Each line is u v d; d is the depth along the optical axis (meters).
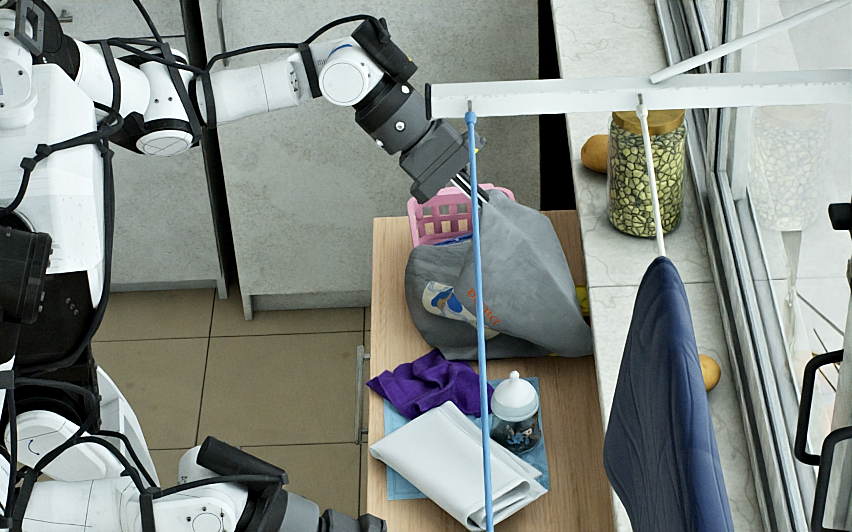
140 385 3.667
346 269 3.691
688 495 1.079
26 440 2.154
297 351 3.724
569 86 1.338
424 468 2.265
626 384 1.279
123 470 2.229
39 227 1.898
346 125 3.457
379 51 2.321
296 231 3.626
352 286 3.721
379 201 3.577
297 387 3.639
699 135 2.590
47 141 1.921
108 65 2.253
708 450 1.111
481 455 2.257
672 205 2.415
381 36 2.307
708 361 2.176
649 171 1.278
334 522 1.977
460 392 2.422
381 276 2.643
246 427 3.557
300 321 3.798
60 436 2.158
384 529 1.984
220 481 1.895
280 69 2.339
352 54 2.306
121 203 3.671
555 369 2.468
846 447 1.557
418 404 2.373
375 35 2.317
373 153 3.501
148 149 2.349
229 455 1.926
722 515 1.080
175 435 3.548
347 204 3.582
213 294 3.881
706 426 1.128
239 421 3.571
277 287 3.722
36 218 1.892
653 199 1.261
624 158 2.366
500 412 2.300
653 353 1.187
